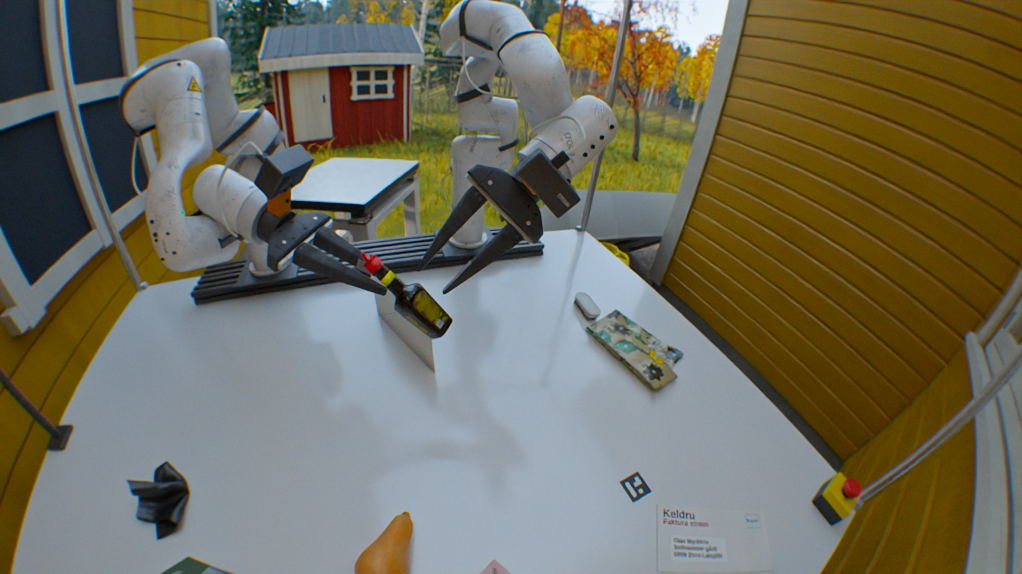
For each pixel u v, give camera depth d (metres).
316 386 0.540
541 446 0.514
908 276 0.860
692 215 2.036
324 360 0.593
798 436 0.541
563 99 0.394
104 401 0.352
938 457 0.384
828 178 1.159
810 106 1.144
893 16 0.605
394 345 0.658
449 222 0.399
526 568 0.351
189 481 0.325
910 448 0.566
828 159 1.135
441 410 0.548
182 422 0.398
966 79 0.428
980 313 0.555
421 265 0.411
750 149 1.537
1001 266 0.458
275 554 0.295
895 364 0.926
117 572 0.161
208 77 0.357
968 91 0.441
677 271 2.242
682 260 2.183
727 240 1.809
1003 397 0.248
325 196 1.569
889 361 0.956
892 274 0.932
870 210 0.992
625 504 0.436
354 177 1.857
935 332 0.748
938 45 0.482
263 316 0.659
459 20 0.457
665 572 0.346
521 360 0.671
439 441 0.498
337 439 0.465
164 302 0.620
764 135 1.432
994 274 0.489
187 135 0.295
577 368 0.670
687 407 0.604
